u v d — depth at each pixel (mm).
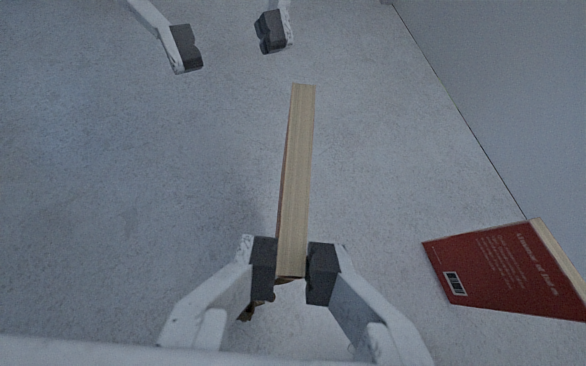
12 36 381
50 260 263
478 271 267
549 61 340
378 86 473
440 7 489
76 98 352
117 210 296
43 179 297
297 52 477
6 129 316
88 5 437
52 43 388
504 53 392
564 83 328
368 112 438
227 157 352
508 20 380
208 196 322
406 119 447
